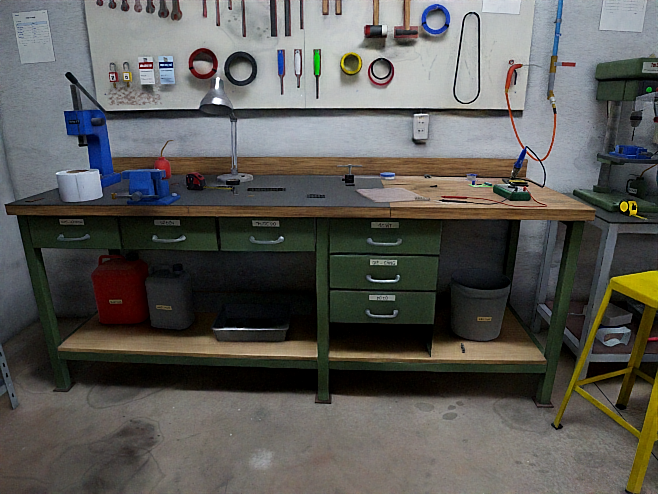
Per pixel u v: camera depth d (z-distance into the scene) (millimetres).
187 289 2015
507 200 1665
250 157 2214
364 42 2020
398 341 1926
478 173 2184
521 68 2021
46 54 2125
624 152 1828
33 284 1766
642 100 1744
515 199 1648
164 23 2032
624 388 1769
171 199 1624
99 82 2130
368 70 2047
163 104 2151
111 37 2061
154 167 2128
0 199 2270
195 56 2058
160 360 1854
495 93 2062
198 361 1845
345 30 2008
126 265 2033
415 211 1566
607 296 1477
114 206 1614
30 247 1714
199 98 2134
